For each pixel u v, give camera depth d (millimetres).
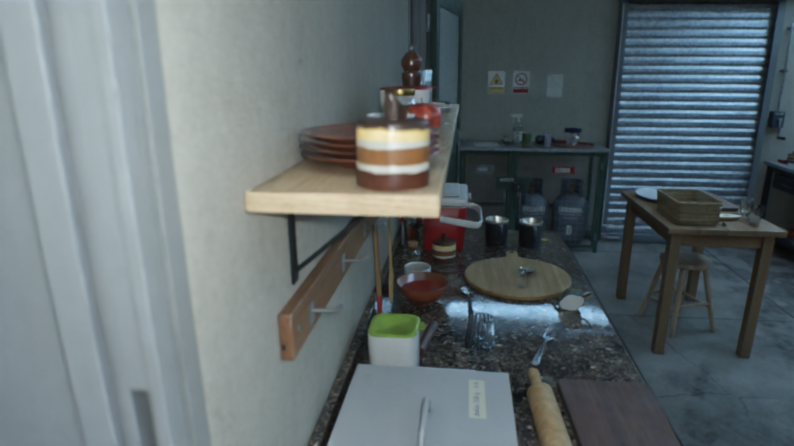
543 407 998
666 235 2871
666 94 4559
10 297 431
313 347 897
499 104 4804
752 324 2839
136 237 399
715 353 2957
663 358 2917
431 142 764
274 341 705
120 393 444
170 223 439
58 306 412
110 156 383
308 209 585
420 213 570
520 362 1252
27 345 443
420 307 1550
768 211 4765
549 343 1338
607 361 1250
